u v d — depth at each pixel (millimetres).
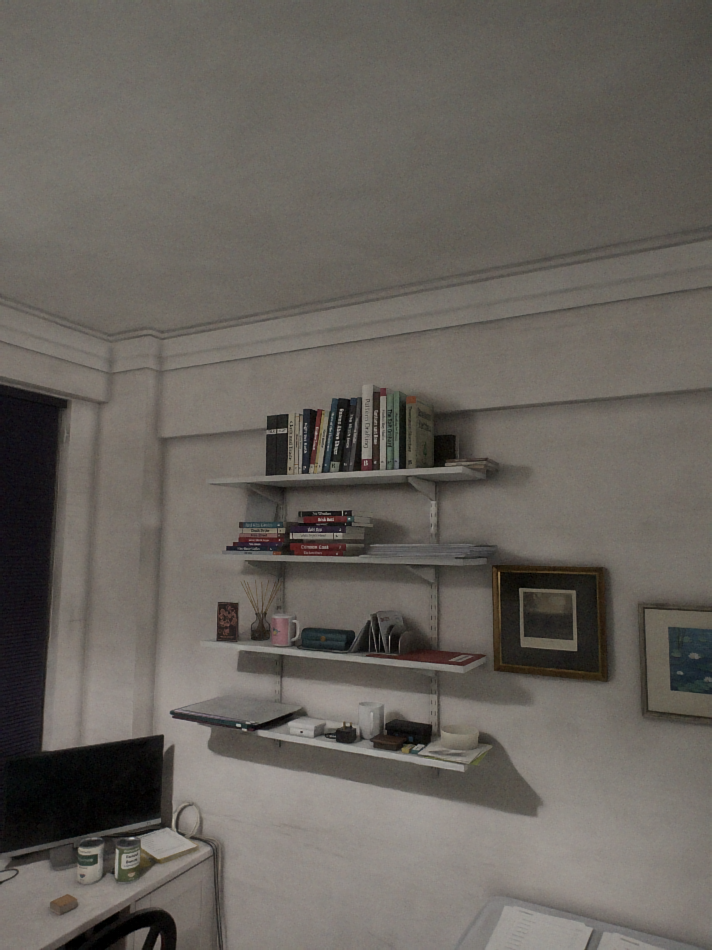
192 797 2470
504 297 2016
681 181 1483
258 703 2295
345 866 2153
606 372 1876
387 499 2211
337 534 2024
